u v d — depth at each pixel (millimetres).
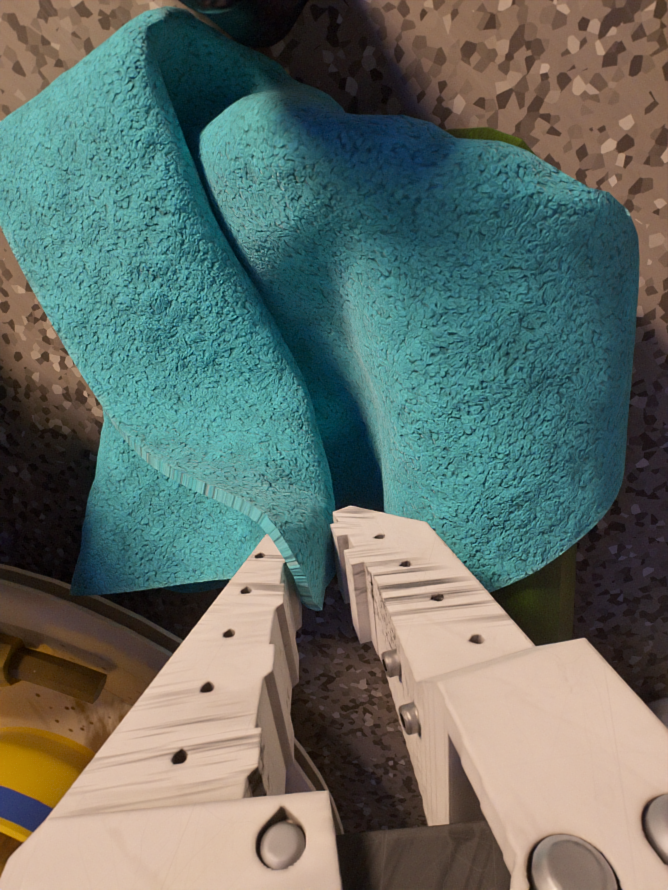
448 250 93
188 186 113
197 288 121
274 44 123
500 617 76
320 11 120
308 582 96
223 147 106
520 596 121
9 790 187
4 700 222
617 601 173
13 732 222
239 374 128
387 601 83
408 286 99
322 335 138
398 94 124
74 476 185
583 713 51
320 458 125
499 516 113
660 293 134
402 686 80
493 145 87
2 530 200
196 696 71
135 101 107
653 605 172
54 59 132
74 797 60
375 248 99
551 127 123
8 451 184
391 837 51
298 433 125
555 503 114
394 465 123
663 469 152
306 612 195
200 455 116
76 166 115
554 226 90
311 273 116
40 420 177
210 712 68
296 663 95
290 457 120
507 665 57
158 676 75
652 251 130
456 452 110
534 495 112
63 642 183
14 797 185
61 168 117
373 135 87
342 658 202
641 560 165
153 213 114
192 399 126
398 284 100
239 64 121
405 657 73
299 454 122
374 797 233
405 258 97
